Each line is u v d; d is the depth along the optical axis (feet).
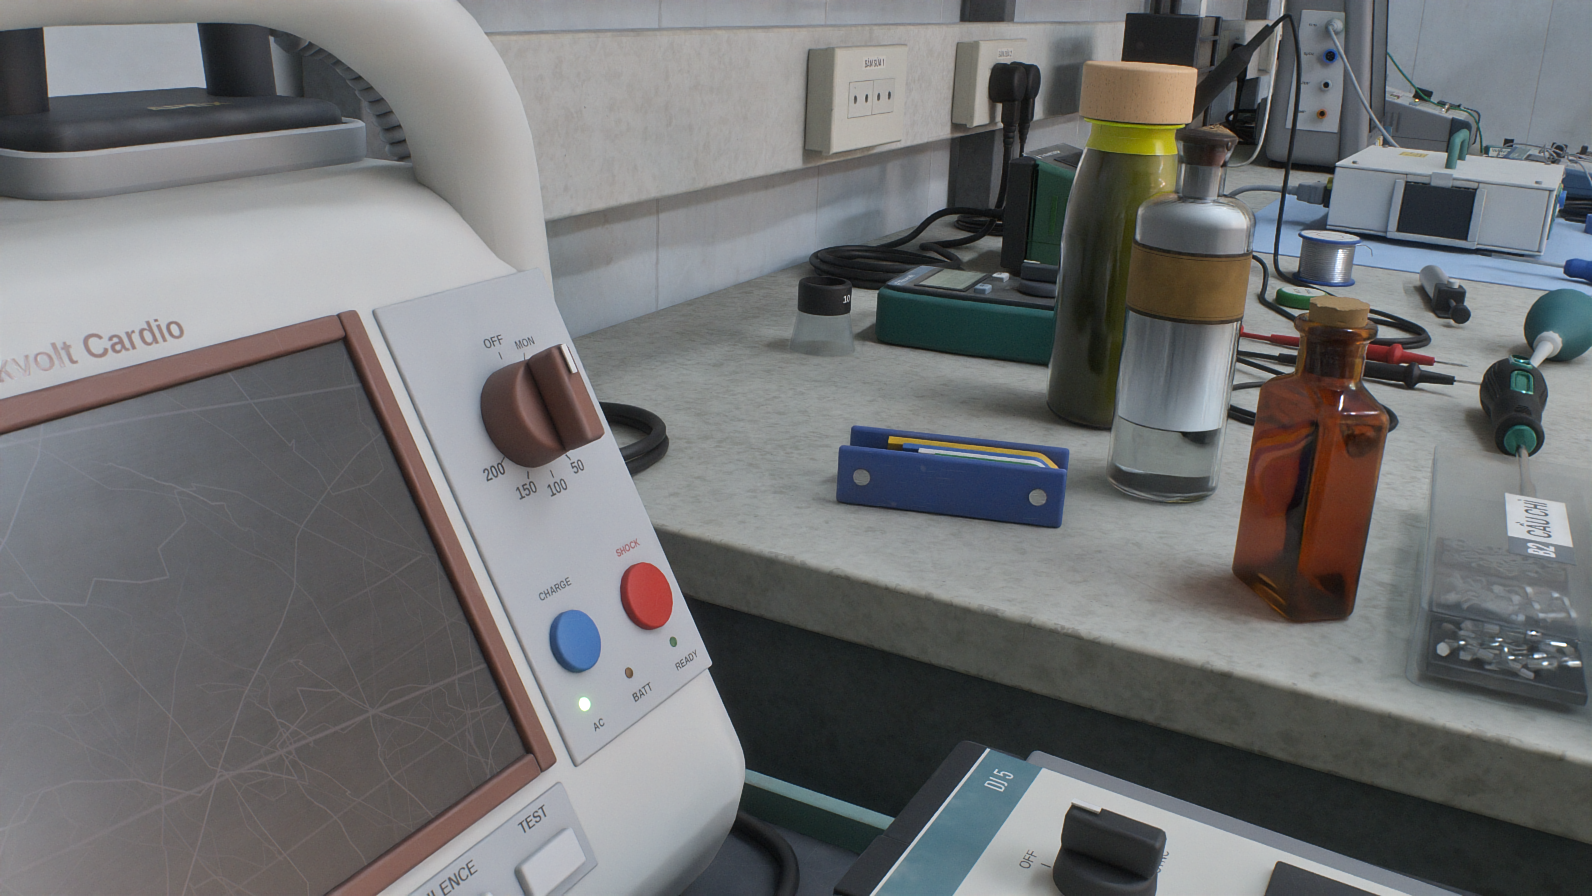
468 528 1.233
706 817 1.382
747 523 2.024
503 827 1.160
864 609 1.872
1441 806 1.600
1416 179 4.507
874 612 1.866
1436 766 1.557
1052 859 1.160
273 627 1.041
